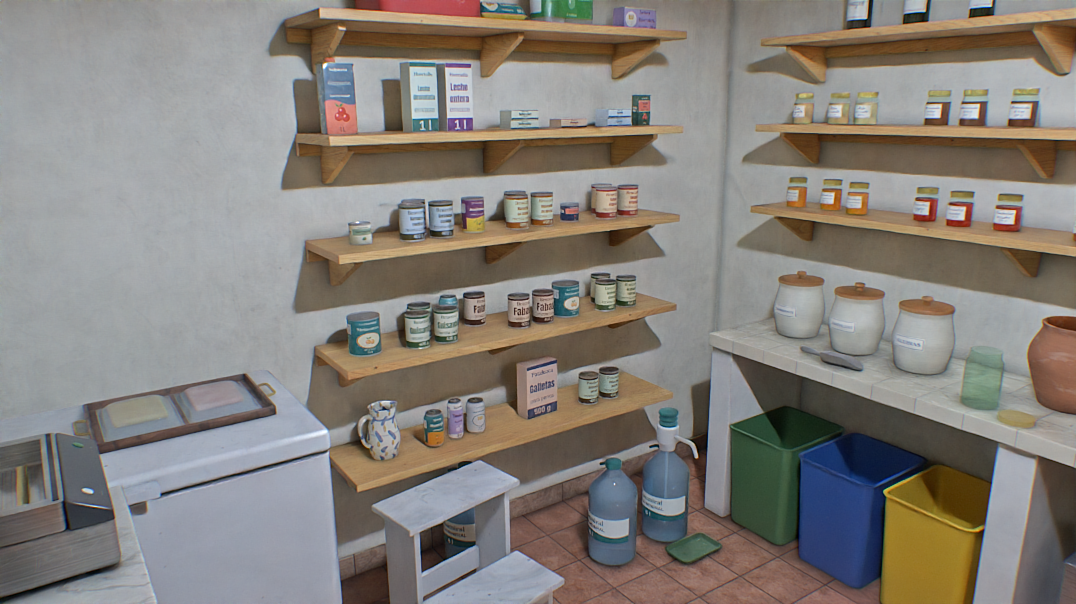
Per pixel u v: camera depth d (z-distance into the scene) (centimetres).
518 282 280.5
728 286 337.6
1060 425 202.6
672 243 321.3
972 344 252.0
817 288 274.6
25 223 191.2
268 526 177.2
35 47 184.9
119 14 193.2
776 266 314.0
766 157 309.8
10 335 194.3
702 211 327.5
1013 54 228.6
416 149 244.4
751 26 306.0
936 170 253.1
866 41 256.0
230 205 217.9
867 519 247.1
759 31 303.2
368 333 227.9
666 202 314.4
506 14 234.9
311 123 226.1
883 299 276.2
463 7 217.8
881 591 246.8
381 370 222.7
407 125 225.0
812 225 295.4
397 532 211.8
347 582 261.9
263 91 216.6
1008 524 207.5
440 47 241.8
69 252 197.9
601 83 283.1
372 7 210.2
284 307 233.0
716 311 345.9
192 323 218.7
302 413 189.9
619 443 328.3
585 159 286.2
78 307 201.6
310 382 242.8
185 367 220.2
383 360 226.0
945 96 232.0
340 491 256.9
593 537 269.3
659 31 255.2
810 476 261.5
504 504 228.8
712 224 332.8
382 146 237.7
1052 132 199.3
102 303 204.6
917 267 263.7
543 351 294.0
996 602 213.6
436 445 250.0
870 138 268.5
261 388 207.1
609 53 279.6
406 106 223.6
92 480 121.2
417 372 264.2
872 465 278.3
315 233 233.6
